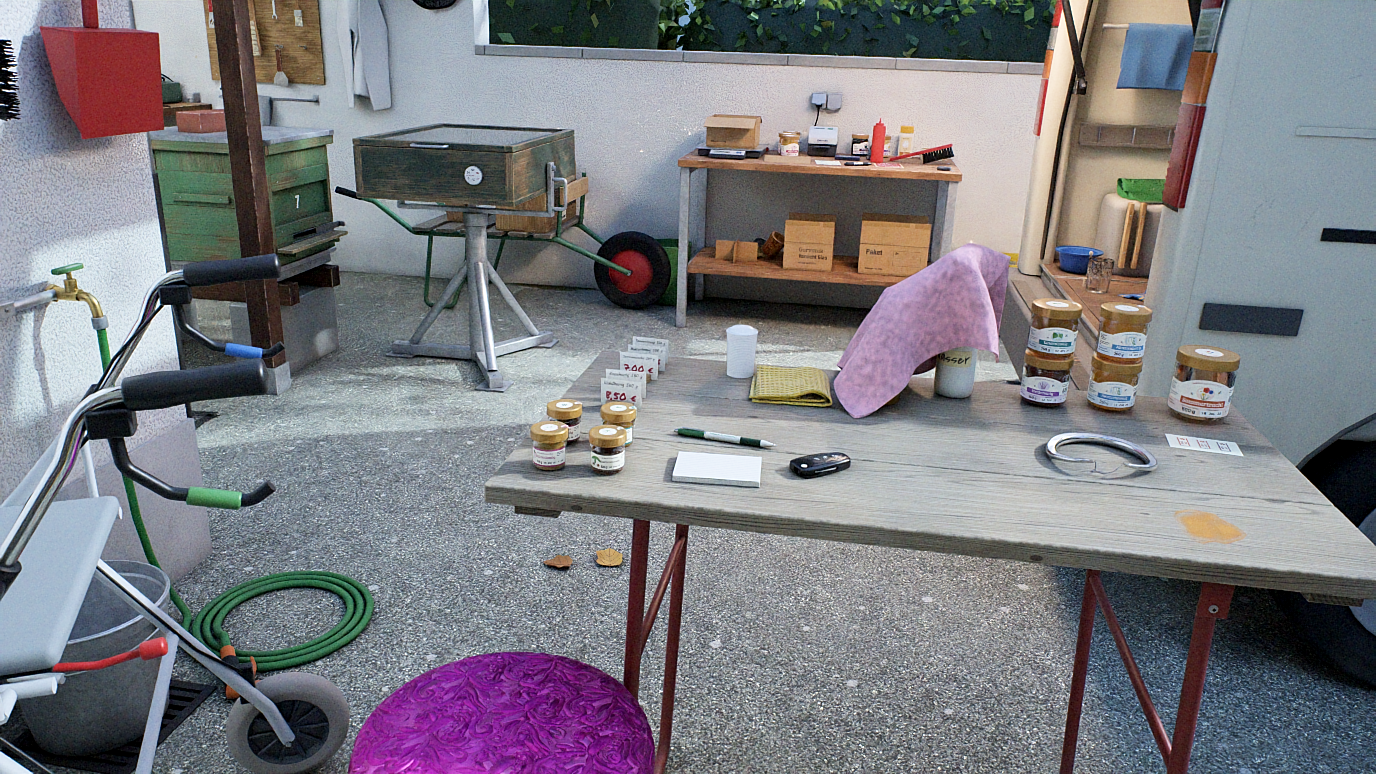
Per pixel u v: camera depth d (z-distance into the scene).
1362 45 1.658
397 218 4.594
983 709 1.955
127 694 1.744
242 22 3.140
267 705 1.619
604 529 2.628
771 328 4.541
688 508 1.118
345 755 1.775
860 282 4.336
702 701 1.953
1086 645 1.628
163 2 5.075
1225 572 1.029
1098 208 3.373
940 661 2.105
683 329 4.481
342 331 4.290
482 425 3.303
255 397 3.489
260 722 1.669
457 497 2.783
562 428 1.194
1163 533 1.086
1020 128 4.537
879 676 2.048
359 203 5.237
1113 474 1.236
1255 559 1.036
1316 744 1.881
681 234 4.369
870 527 1.085
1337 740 1.894
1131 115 3.266
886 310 1.404
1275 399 1.865
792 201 4.828
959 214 4.707
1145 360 1.923
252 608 2.217
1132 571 1.047
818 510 1.115
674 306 4.866
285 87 5.104
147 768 1.219
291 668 2.013
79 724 1.714
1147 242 3.168
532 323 4.500
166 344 2.227
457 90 4.949
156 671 1.798
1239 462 1.285
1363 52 1.660
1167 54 3.101
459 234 4.585
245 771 1.729
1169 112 3.242
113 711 1.735
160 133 3.451
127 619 1.921
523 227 4.508
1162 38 3.096
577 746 1.122
